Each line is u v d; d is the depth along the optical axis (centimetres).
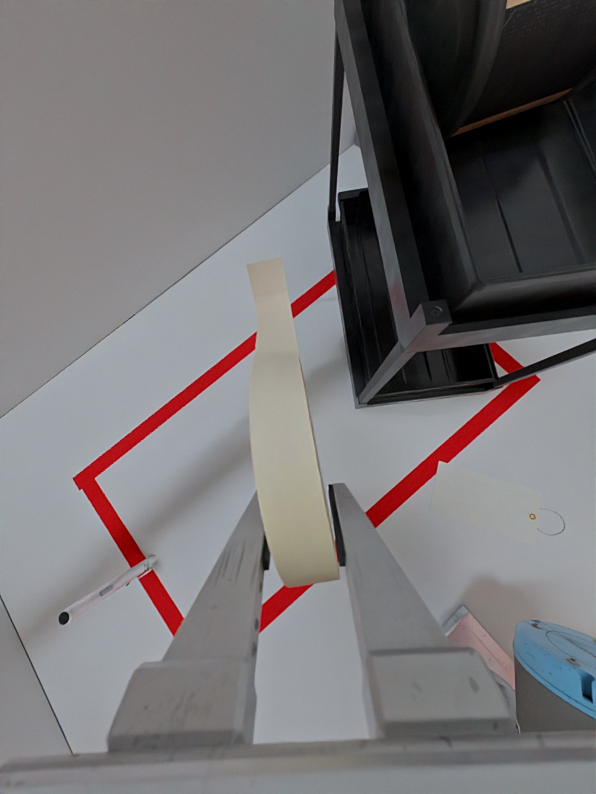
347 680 35.9
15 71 23.7
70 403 47.6
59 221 33.1
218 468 43.2
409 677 5.4
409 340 17.1
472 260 12.8
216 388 46.1
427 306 14.7
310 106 43.2
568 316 15.8
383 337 44.0
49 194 30.8
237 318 48.6
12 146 26.6
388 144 19.5
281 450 8.2
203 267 51.5
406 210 18.2
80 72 26.0
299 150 47.8
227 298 49.6
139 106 30.3
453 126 17.2
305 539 8.2
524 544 37.6
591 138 19.6
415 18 17.5
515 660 22.8
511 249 18.3
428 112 15.0
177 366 47.5
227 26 30.3
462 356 42.2
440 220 15.5
